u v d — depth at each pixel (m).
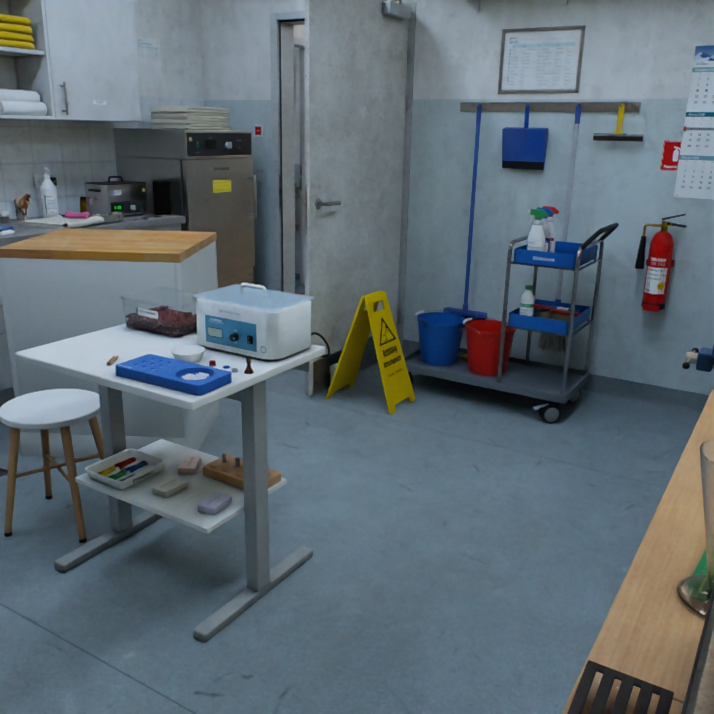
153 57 4.762
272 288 5.301
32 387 3.154
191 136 4.336
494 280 4.378
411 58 4.300
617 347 4.089
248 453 2.155
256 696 1.907
